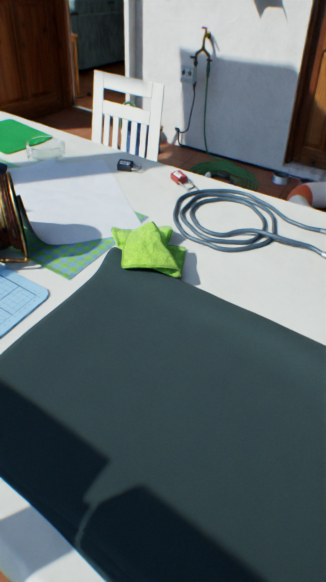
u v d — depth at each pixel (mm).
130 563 342
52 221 806
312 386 501
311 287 681
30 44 3705
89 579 341
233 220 857
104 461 411
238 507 385
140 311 598
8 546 358
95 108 1554
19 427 435
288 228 841
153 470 408
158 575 336
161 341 551
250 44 2999
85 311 587
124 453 420
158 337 556
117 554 347
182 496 389
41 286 638
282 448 436
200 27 3155
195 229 801
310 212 904
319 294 667
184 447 429
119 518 369
